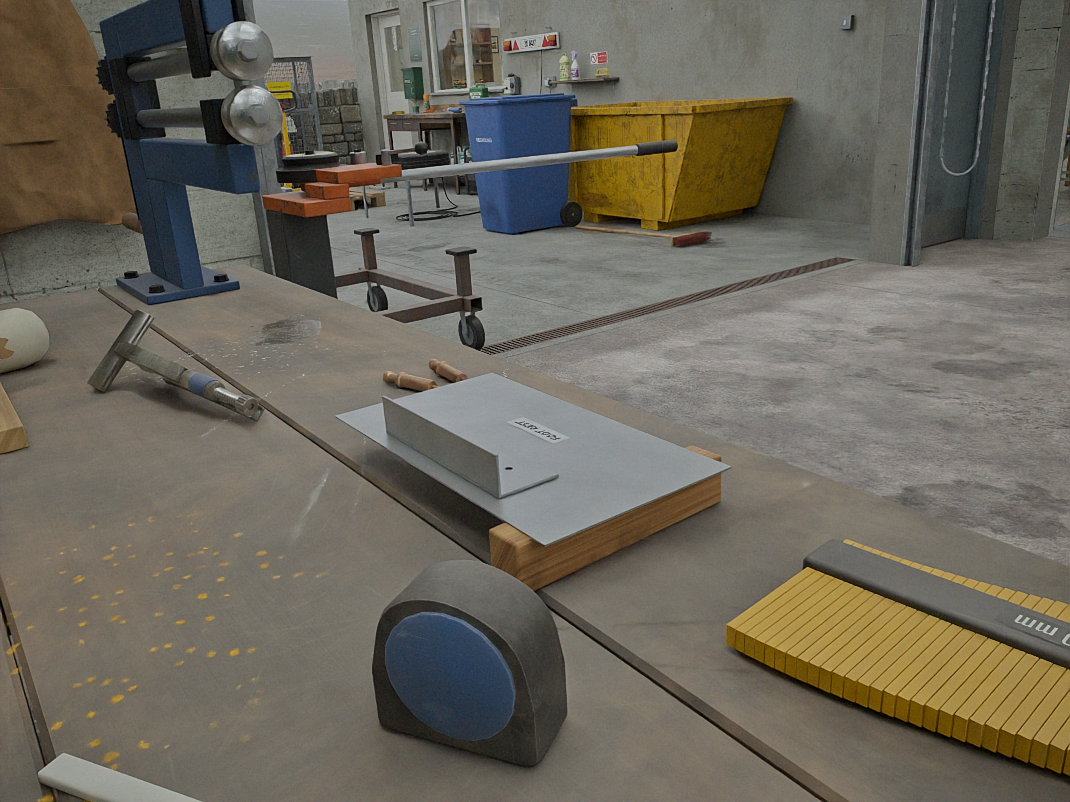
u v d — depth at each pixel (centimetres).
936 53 460.1
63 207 236.8
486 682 30.9
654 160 645.2
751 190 687.6
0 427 65.7
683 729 33.7
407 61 1098.7
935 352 348.6
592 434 54.1
